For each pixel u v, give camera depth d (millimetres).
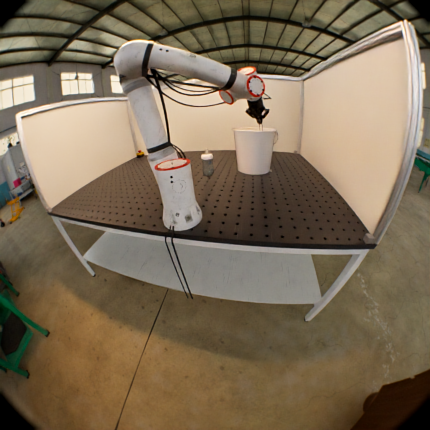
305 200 656
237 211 616
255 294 817
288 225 523
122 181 1032
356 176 533
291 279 868
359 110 431
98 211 697
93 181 1151
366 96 357
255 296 807
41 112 547
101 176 1241
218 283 900
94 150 1148
